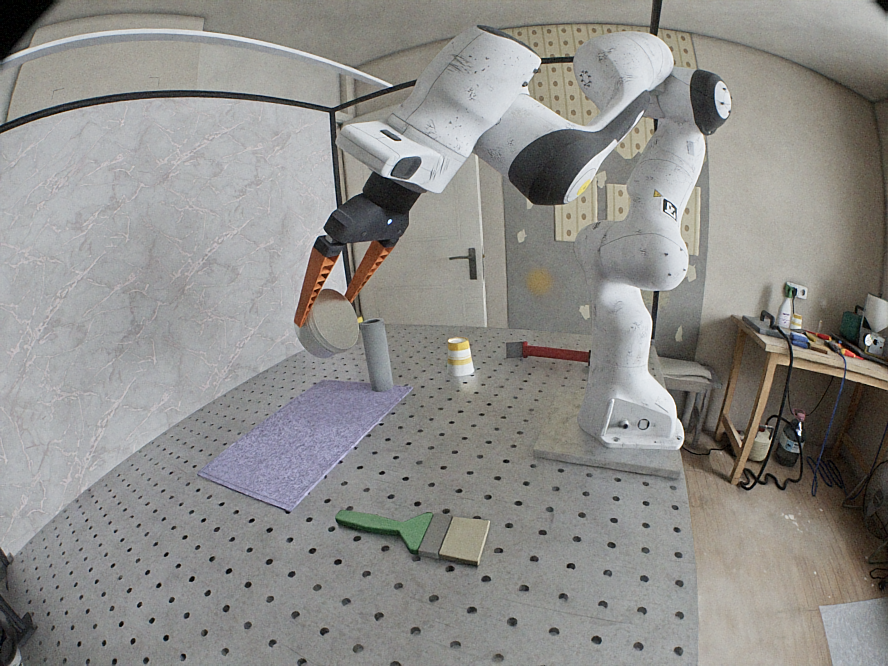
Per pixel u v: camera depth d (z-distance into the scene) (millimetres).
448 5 1022
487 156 323
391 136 239
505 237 2015
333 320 413
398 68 1598
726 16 614
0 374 319
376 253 406
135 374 730
